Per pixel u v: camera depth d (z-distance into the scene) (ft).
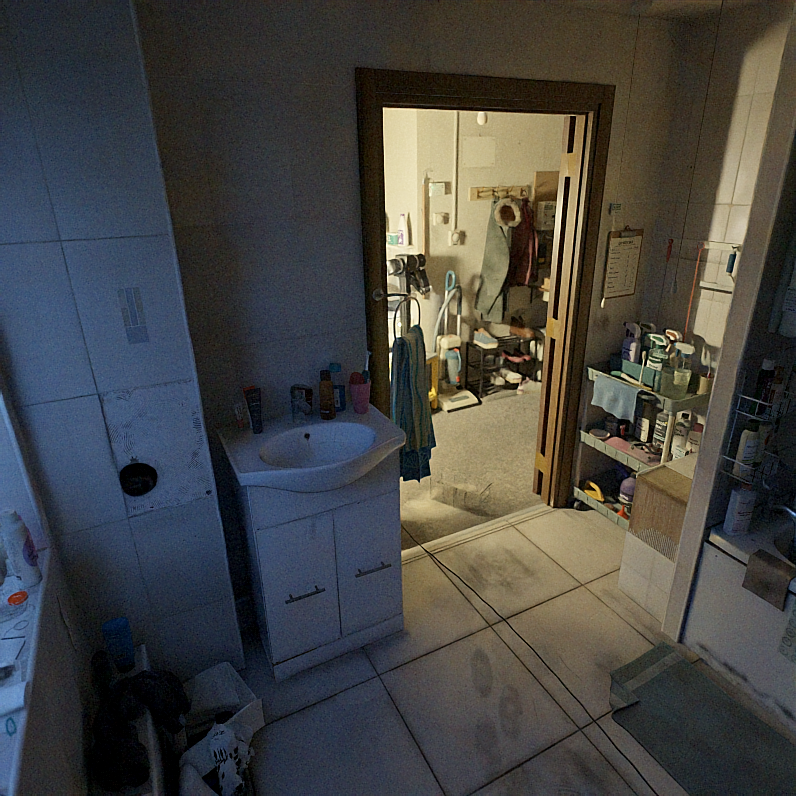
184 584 6.153
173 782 5.457
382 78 6.129
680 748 5.864
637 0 6.751
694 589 6.832
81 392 5.021
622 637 7.292
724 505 6.553
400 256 12.671
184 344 5.299
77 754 4.593
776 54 6.913
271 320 6.515
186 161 5.568
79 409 5.060
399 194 13.949
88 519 5.427
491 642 7.252
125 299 4.931
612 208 8.305
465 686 6.639
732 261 7.754
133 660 5.828
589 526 9.574
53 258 4.585
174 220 5.694
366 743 5.996
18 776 3.188
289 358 6.777
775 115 5.010
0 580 4.406
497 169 13.945
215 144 5.637
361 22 5.892
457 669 6.868
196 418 5.623
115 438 5.318
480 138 13.444
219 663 6.607
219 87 5.487
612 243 8.571
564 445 9.638
